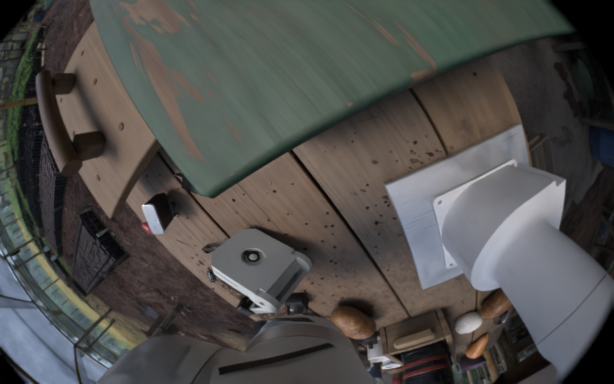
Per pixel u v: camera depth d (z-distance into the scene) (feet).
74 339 6.963
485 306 0.708
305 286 0.868
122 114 0.410
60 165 0.300
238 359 0.186
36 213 6.987
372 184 0.623
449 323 0.909
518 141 0.412
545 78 1.232
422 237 0.638
